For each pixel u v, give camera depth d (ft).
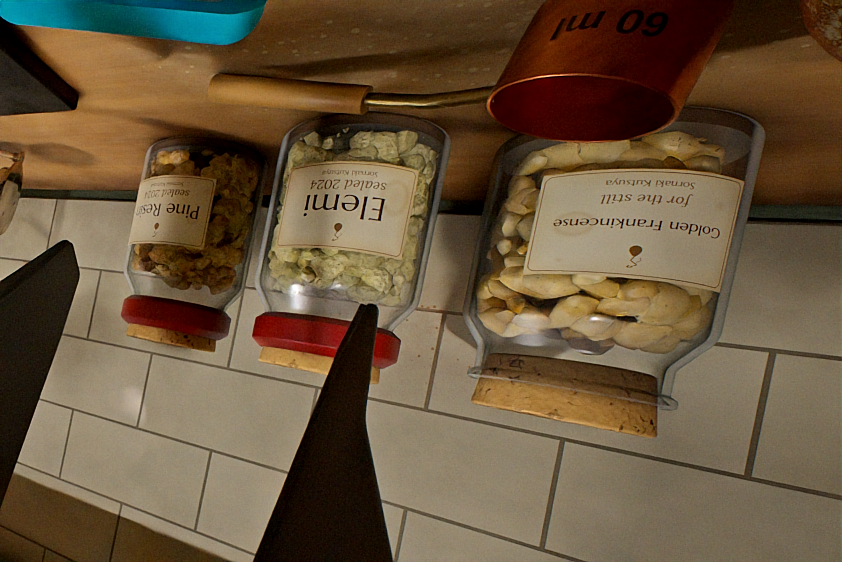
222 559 1.518
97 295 1.836
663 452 1.084
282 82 0.854
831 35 0.453
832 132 0.799
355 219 0.952
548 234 0.857
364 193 0.950
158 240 1.244
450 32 0.727
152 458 1.665
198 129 1.202
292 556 0.218
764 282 1.041
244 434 1.523
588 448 1.140
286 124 1.091
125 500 1.699
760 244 1.048
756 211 1.073
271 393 1.495
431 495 1.274
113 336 1.786
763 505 1.013
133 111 1.176
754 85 0.731
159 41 0.883
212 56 0.896
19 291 0.423
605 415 0.822
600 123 0.675
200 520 1.564
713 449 1.051
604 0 0.573
